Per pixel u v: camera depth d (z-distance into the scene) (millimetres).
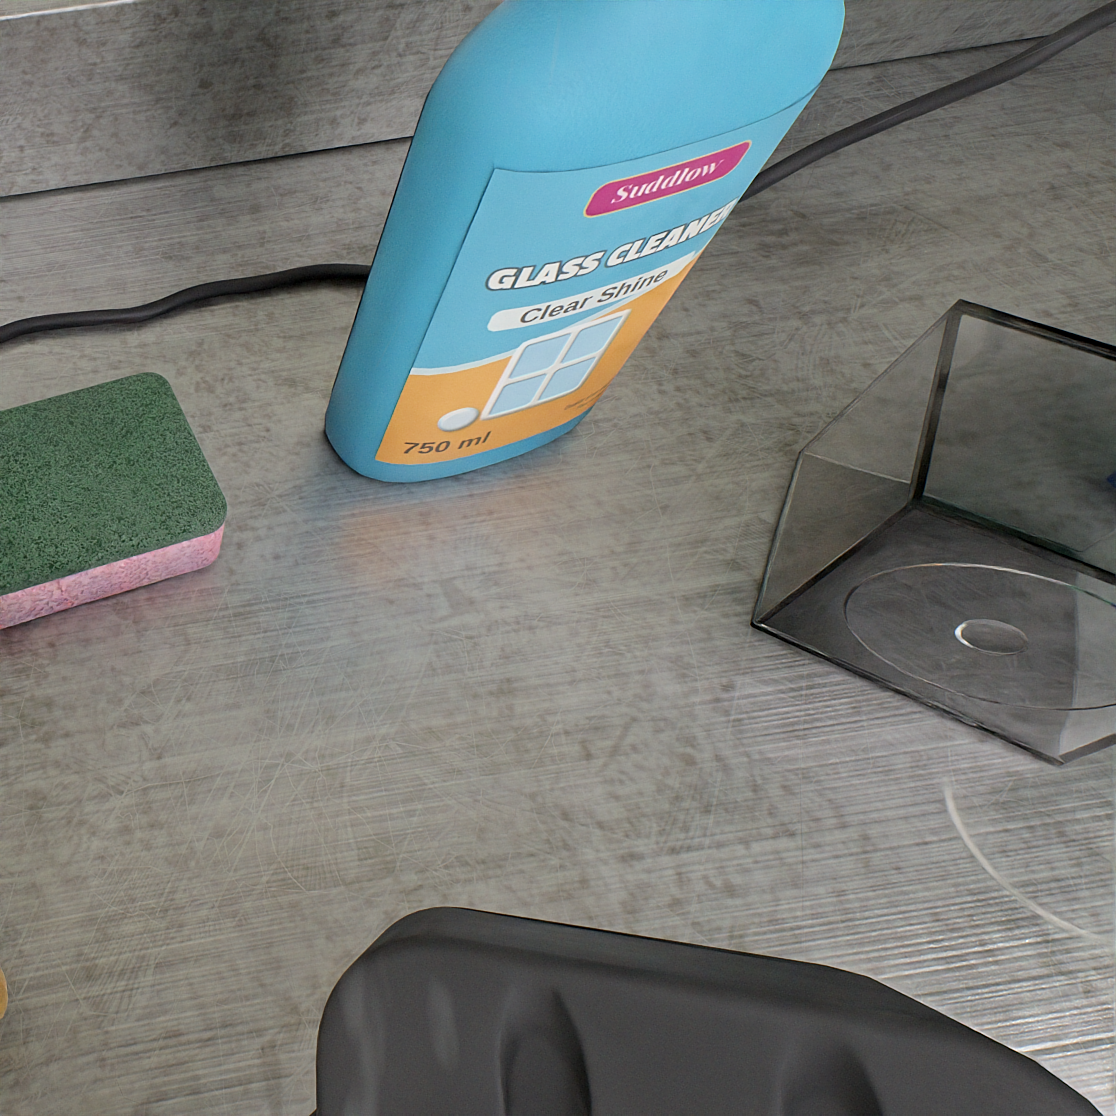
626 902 275
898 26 456
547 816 288
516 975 74
